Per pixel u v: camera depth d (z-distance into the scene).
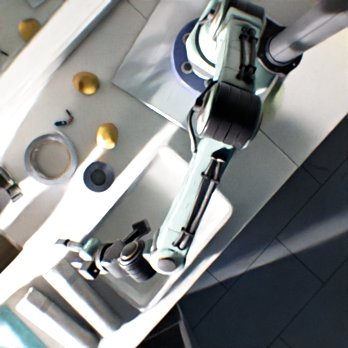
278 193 2.043
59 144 1.067
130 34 1.075
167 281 1.069
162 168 1.087
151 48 1.069
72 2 0.849
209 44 0.844
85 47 1.066
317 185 2.058
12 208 1.062
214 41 0.792
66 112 1.067
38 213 1.068
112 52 1.072
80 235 1.043
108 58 1.072
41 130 1.063
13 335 1.048
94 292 1.059
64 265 1.038
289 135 1.116
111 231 1.080
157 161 1.085
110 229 1.080
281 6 1.105
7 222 1.062
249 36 0.677
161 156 1.084
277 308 2.058
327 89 1.121
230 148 0.560
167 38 1.072
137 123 1.082
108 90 1.074
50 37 0.897
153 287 1.092
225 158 0.562
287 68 0.904
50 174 1.068
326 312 2.080
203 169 0.578
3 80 0.864
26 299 1.021
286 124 1.115
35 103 1.060
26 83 0.989
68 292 1.029
